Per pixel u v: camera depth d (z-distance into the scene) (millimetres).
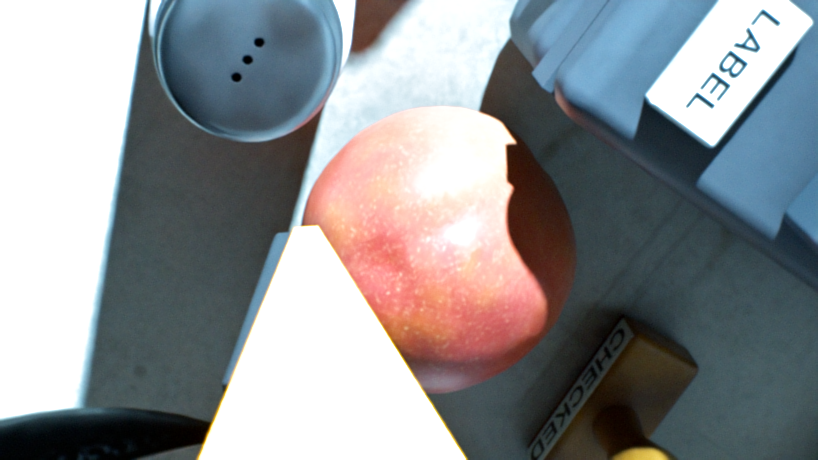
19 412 393
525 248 315
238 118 250
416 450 72
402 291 310
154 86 357
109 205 369
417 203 308
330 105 364
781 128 283
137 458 280
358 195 313
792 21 268
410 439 73
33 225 369
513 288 314
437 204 308
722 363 413
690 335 408
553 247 323
